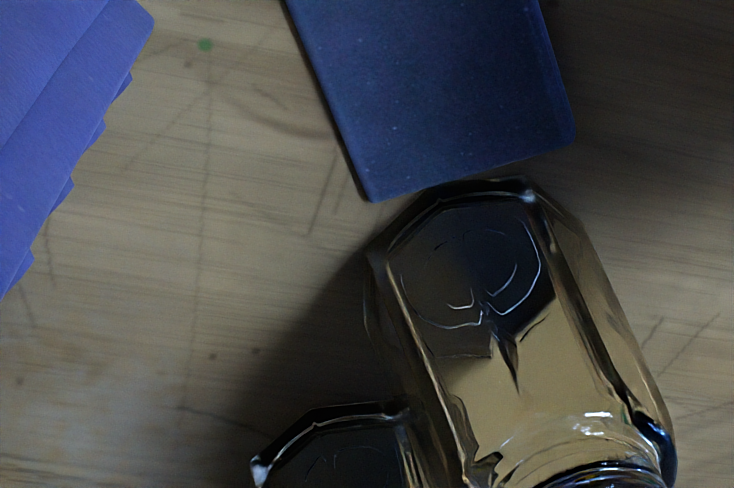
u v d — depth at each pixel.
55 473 0.330
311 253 0.310
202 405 0.327
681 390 0.354
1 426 0.320
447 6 0.275
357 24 0.276
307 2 0.273
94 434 0.326
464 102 0.288
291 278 0.312
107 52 0.078
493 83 0.286
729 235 0.330
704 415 0.361
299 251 0.309
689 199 0.321
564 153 0.308
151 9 0.271
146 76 0.279
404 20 0.276
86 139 0.069
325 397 0.333
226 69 0.282
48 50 0.071
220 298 0.312
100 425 0.325
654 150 0.312
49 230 0.294
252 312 0.315
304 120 0.291
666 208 0.322
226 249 0.305
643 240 0.325
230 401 0.328
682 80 0.303
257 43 0.280
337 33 0.277
